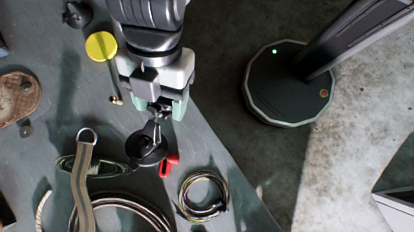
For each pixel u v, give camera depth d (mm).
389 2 630
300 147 1473
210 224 533
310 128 1484
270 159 1471
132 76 261
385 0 628
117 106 572
